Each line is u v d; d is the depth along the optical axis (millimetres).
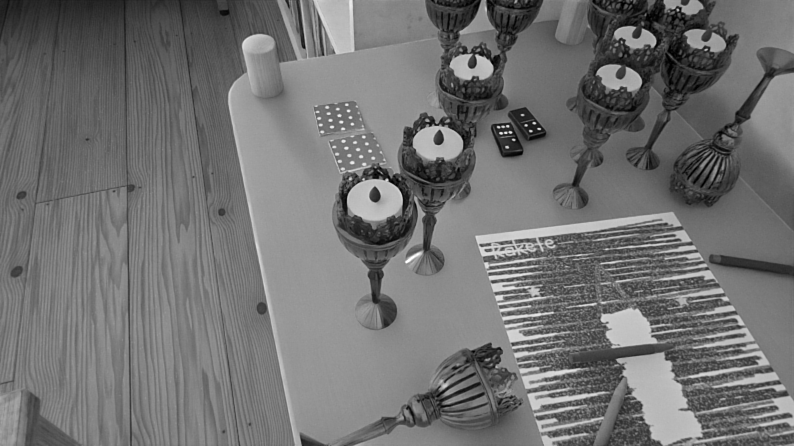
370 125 630
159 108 1527
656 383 440
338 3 1075
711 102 732
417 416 385
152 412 993
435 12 552
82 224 1262
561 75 700
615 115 447
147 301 1138
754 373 448
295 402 424
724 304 489
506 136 612
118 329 1096
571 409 425
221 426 981
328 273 500
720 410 428
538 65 712
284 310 475
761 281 506
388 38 831
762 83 467
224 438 967
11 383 1021
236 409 1000
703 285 501
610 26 486
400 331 465
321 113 638
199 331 1098
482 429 415
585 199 560
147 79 1608
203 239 1243
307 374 439
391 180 377
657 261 517
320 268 504
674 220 550
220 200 1318
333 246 520
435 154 390
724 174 521
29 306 1124
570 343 461
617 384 439
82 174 1361
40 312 1116
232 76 1626
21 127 1464
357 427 413
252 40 617
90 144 1429
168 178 1360
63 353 1061
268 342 1086
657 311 483
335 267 505
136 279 1171
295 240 523
